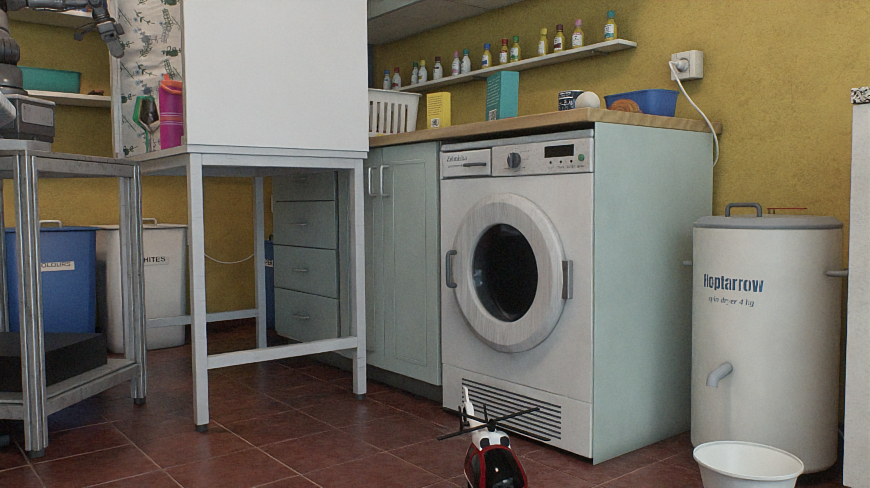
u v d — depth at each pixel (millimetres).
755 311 1662
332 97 2300
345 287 2707
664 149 1948
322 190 2811
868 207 1408
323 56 2275
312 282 2907
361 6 2350
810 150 1933
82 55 3383
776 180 2008
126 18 2756
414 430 2102
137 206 2366
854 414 1445
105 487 1697
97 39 3420
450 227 2210
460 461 1848
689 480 1710
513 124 1943
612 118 1803
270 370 2872
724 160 2127
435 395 2413
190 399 2456
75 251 3064
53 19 3190
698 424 1806
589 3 2492
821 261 1641
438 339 2285
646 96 2063
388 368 2504
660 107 2066
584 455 1830
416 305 2359
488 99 2309
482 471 1517
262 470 1797
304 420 2208
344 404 2380
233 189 3874
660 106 2065
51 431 2121
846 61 1853
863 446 1435
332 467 1813
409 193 2362
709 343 1754
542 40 2586
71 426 2167
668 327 1995
